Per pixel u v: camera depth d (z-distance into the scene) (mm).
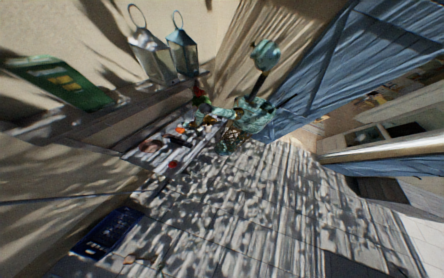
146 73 543
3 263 536
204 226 1197
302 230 1399
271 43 374
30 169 419
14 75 247
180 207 1246
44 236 634
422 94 2696
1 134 323
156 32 499
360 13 522
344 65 717
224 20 758
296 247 1279
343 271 1248
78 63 364
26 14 257
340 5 551
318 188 1831
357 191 1990
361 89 802
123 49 438
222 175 1582
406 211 1713
